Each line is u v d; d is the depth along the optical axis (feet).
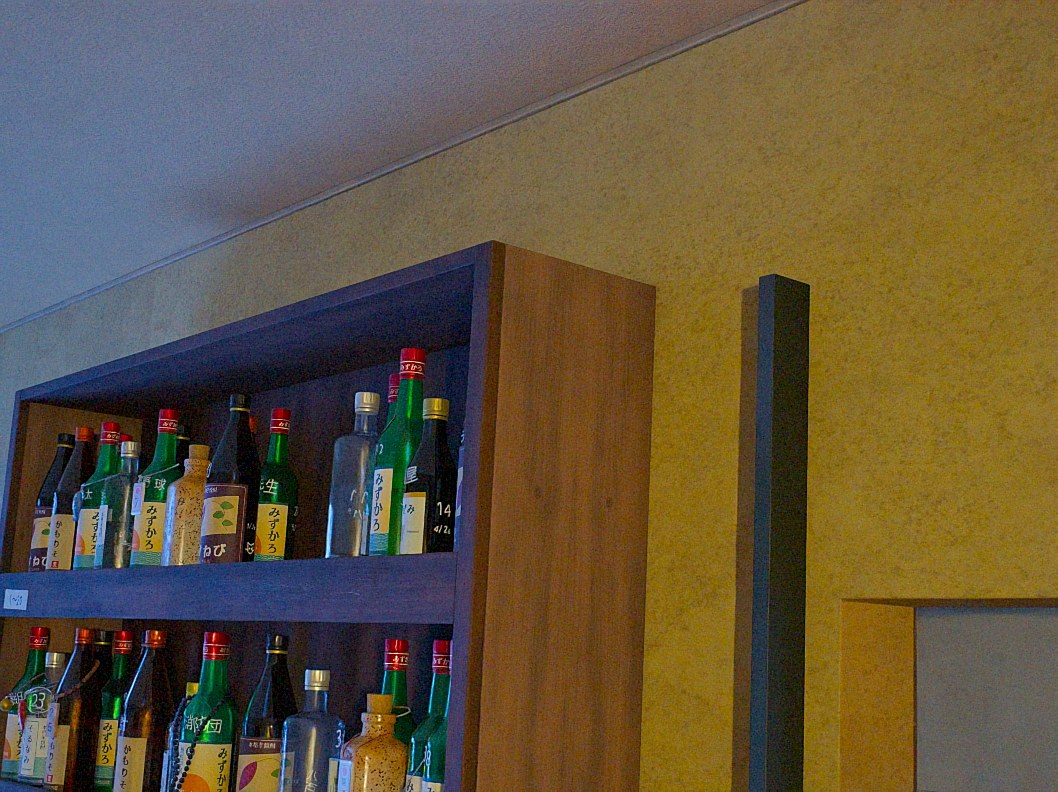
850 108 5.066
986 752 10.253
